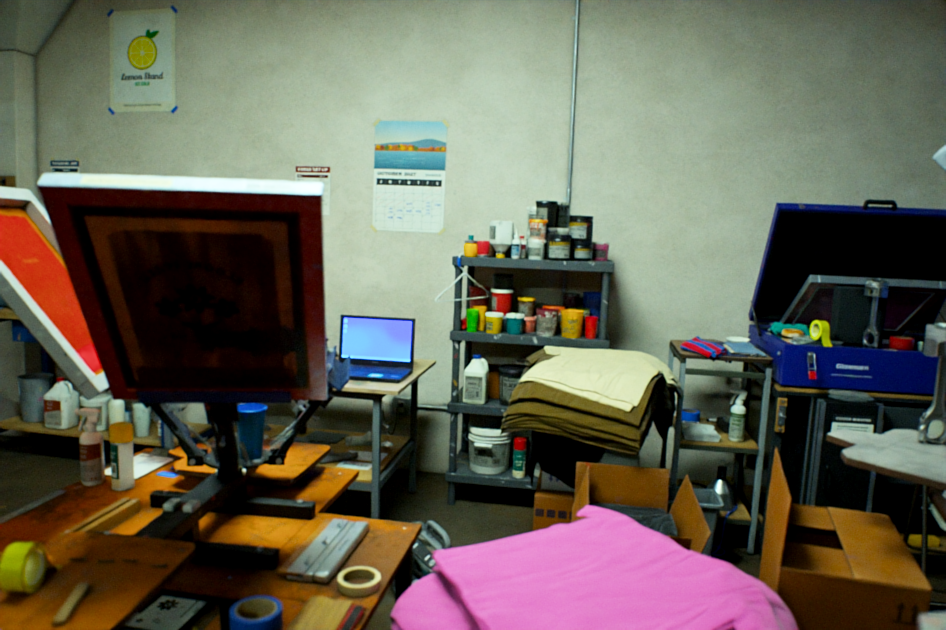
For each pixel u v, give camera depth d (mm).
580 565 1477
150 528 1535
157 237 1314
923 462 1533
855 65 3466
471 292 3699
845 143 3518
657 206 3715
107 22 4123
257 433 1951
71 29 4169
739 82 3571
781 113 3554
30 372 4362
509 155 3815
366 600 1511
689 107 3628
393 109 3893
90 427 2076
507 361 3952
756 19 3520
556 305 3657
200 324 1484
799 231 3276
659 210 3716
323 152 3990
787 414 3347
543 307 3603
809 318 3414
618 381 2756
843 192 3548
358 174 3970
